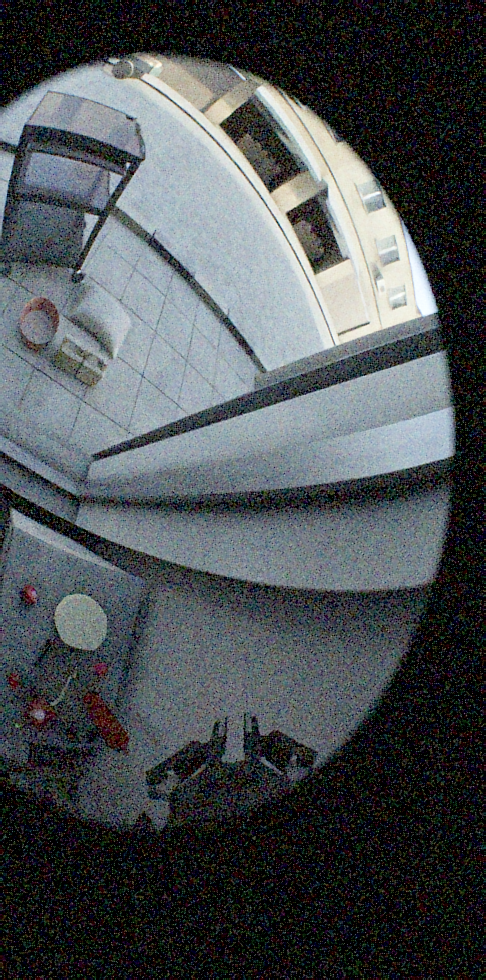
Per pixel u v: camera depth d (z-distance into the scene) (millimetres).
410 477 153
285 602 371
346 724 148
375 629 196
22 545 452
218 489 407
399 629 152
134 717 523
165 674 523
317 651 273
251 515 377
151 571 737
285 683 291
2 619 391
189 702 429
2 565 470
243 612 439
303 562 271
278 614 373
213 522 442
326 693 216
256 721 139
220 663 424
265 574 315
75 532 1437
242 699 341
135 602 596
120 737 339
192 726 386
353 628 234
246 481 363
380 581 162
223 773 85
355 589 190
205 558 425
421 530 127
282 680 299
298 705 246
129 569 837
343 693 189
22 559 447
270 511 349
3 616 394
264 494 339
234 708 342
